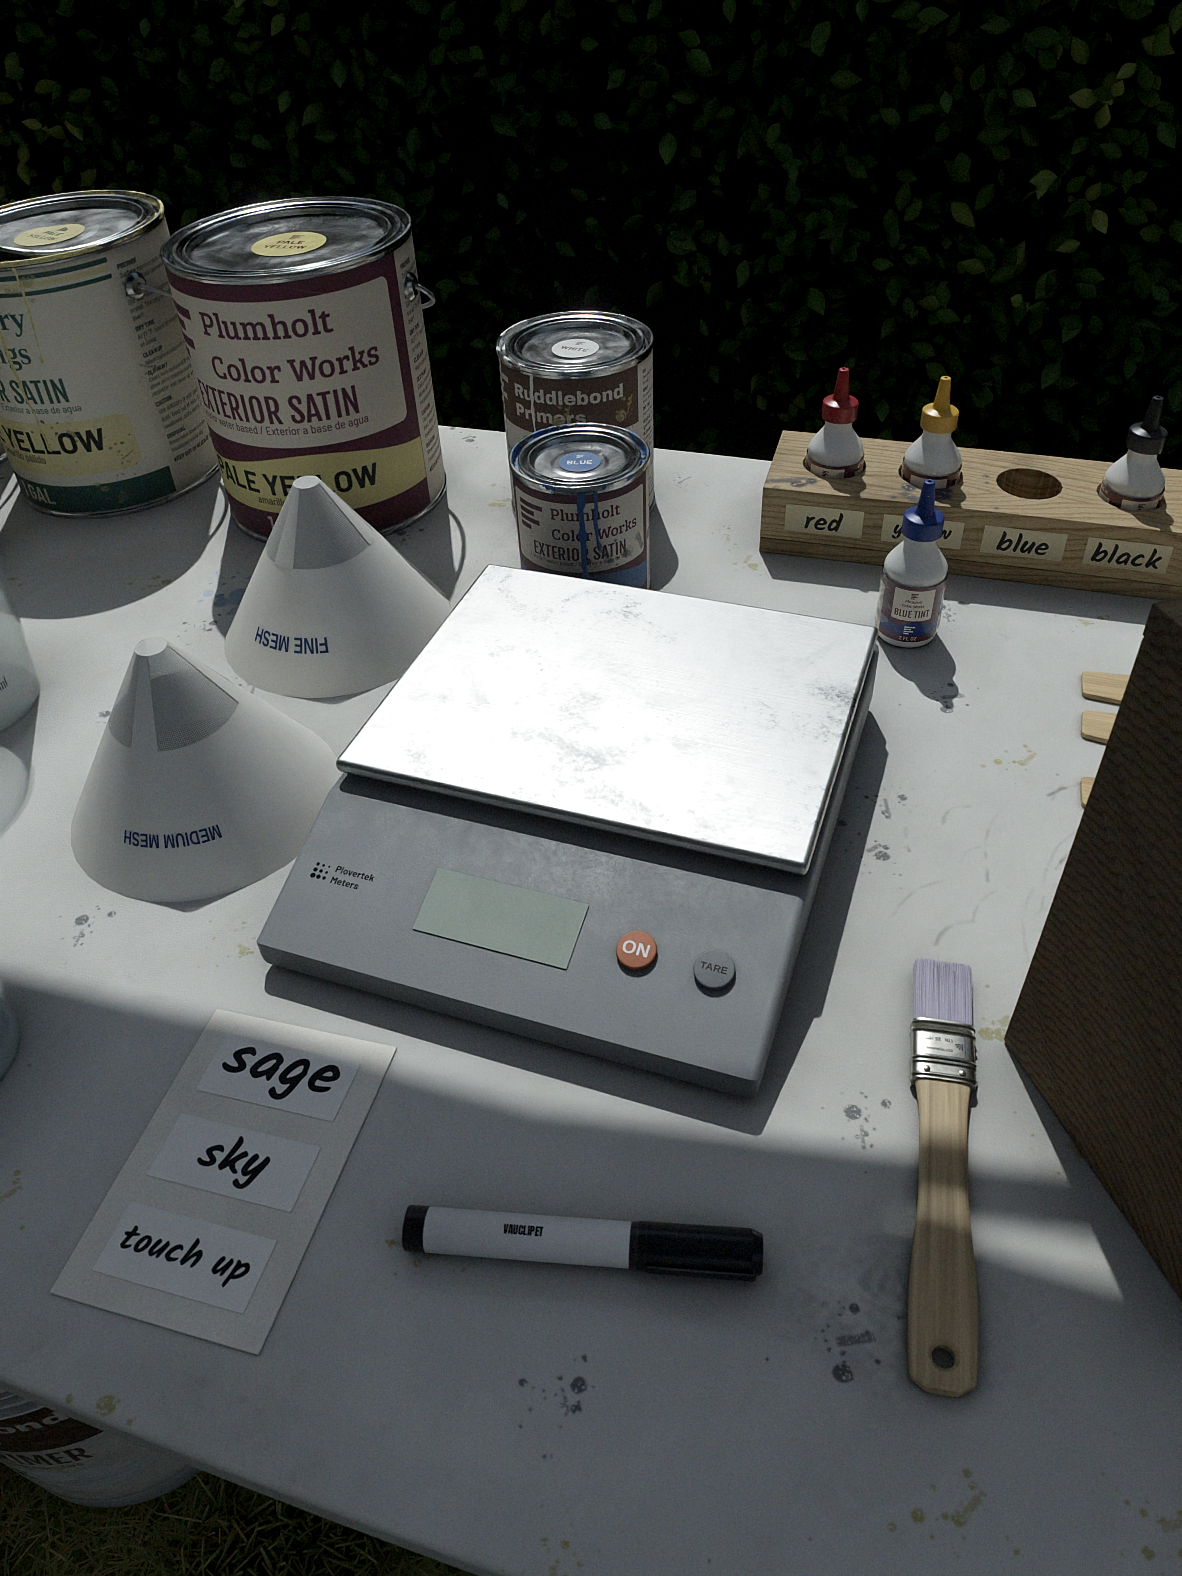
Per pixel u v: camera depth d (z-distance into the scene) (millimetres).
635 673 604
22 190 1779
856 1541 358
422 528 838
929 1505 365
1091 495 740
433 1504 371
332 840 550
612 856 525
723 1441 382
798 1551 357
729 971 486
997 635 714
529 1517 367
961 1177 442
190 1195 456
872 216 1418
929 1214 431
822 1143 464
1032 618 726
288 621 688
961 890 561
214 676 582
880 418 1547
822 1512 365
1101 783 387
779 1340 407
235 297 702
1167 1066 386
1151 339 1355
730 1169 457
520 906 518
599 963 499
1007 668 689
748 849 507
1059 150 1317
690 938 499
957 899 556
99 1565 984
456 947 513
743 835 513
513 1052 502
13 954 554
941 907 553
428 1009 521
